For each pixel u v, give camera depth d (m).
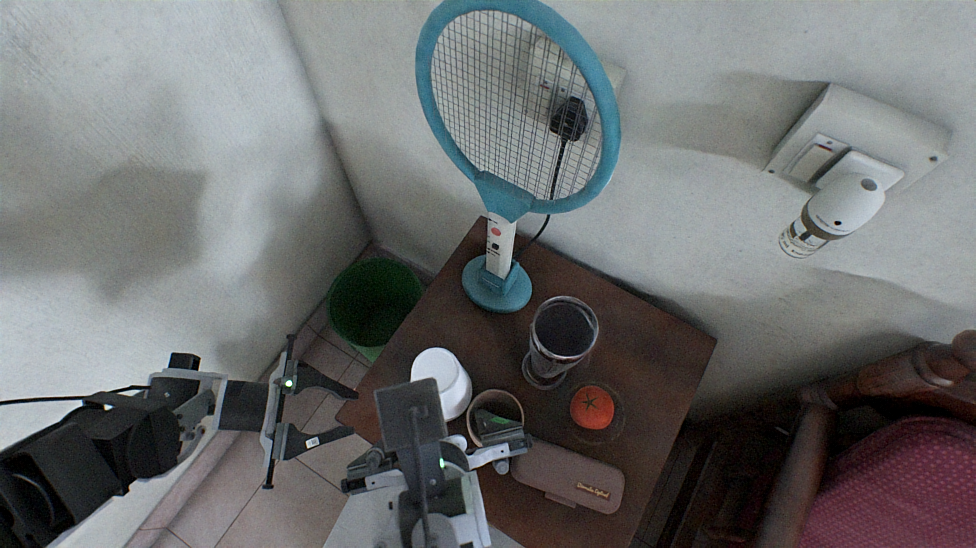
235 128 0.801
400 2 0.613
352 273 1.232
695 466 1.043
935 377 0.538
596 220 0.765
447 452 0.398
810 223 0.445
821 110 0.407
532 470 0.658
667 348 0.786
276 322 1.206
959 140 0.398
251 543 1.193
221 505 1.228
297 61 0.847
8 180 0.554
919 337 0.595
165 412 0.445
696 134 0.534
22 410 0.713
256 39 0.751
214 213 0.853
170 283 0.843
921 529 0.619
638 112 0.552
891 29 0.363
